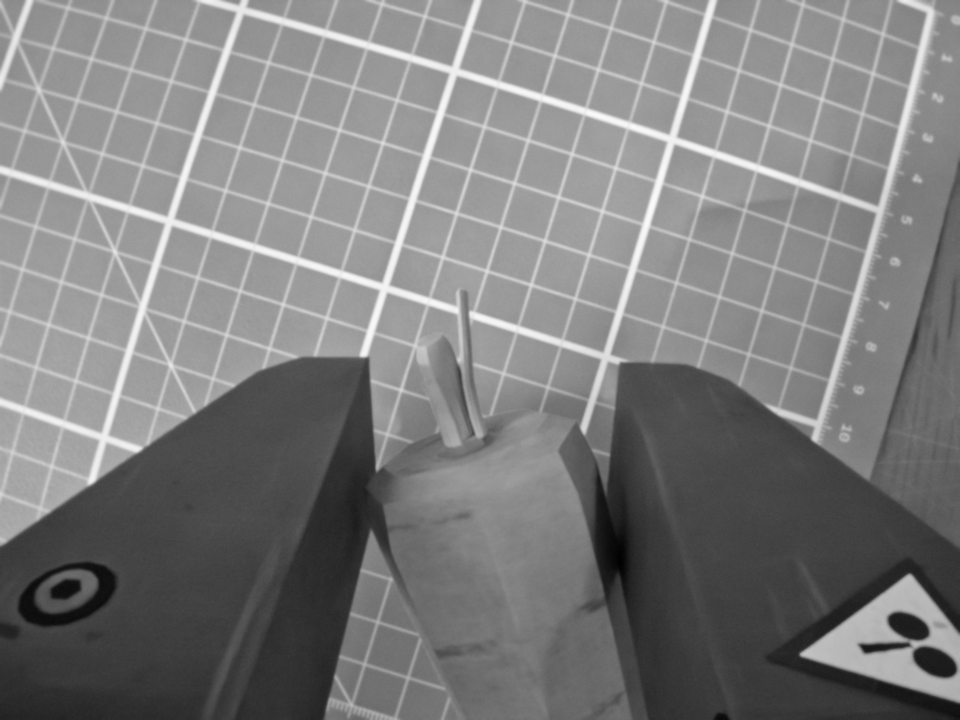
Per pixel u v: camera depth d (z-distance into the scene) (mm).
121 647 59
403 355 164
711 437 90
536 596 93
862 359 164
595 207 164
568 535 94
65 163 163
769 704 55
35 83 163
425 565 93
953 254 167
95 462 163
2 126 163
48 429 163
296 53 164
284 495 78
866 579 67
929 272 167
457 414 102
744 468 84
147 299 163
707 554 71
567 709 97
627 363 109
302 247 164
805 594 66
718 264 164
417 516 92
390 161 164
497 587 91
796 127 164
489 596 92
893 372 164
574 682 97
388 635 163
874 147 165
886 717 53
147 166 163
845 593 66
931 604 64
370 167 164
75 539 71
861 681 56
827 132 165
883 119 165
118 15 163
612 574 102
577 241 164
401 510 93
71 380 163
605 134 164
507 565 91
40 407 163
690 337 164
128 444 163
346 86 164
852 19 165
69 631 60
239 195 163
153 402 163
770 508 77
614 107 164
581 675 97
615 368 164
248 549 70
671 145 164
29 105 163
